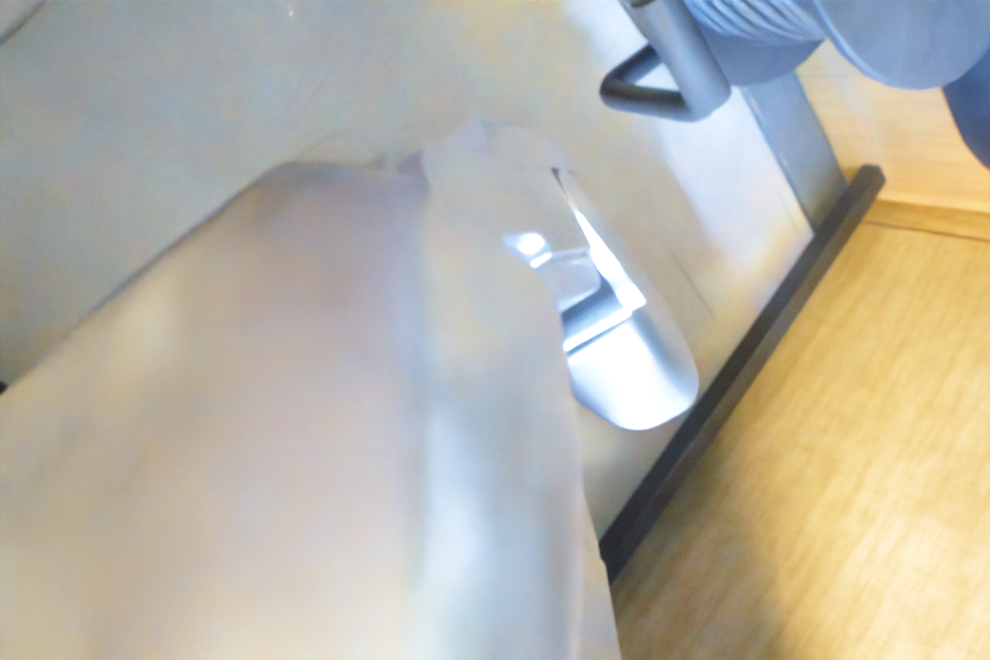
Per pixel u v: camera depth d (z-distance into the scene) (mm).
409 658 62
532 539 76
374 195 84
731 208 1075
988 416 873
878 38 510
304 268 80
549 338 94
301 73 729
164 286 91
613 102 603
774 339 1051
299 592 64
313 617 63
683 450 1003
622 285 143
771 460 999
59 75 621
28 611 81
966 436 874
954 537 816
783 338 1105
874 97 1019
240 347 77
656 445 1088
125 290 98
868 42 505
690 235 1042
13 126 611
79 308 666
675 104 548
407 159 97
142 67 654
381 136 785
